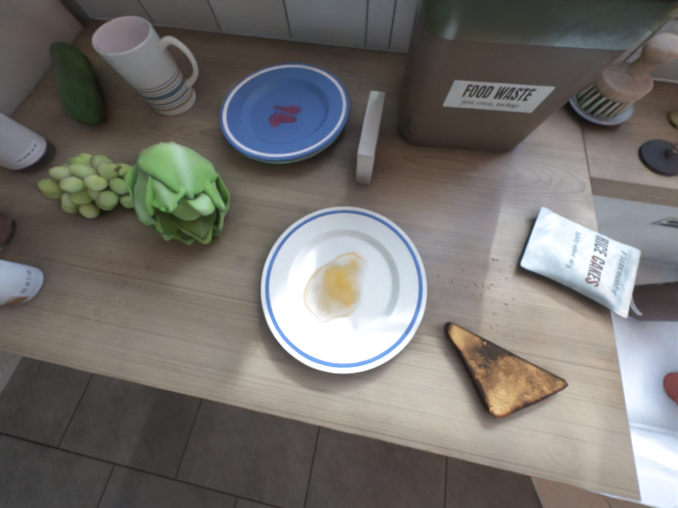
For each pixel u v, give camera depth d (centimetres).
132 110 36.9
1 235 29.1
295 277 27.2
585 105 33.7
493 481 92.6
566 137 33.9
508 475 93.1
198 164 24.5
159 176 21.6
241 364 25.0
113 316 26.8
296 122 33.4
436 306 26.6
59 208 31.5
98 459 97.1
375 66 39.1
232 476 94.4
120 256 29.2
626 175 31.7
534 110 25.7
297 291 26.7
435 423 23.1
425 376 24.4
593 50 19.5
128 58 28.1
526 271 27.7
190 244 29.5
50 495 93.4
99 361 25.4
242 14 39.1
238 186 32.1
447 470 93.9
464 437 22.7
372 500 91.3
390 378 24.4
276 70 35.8
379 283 26.9
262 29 40.8
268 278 26.2
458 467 94.2
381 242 27.7
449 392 23.9
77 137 35.3
